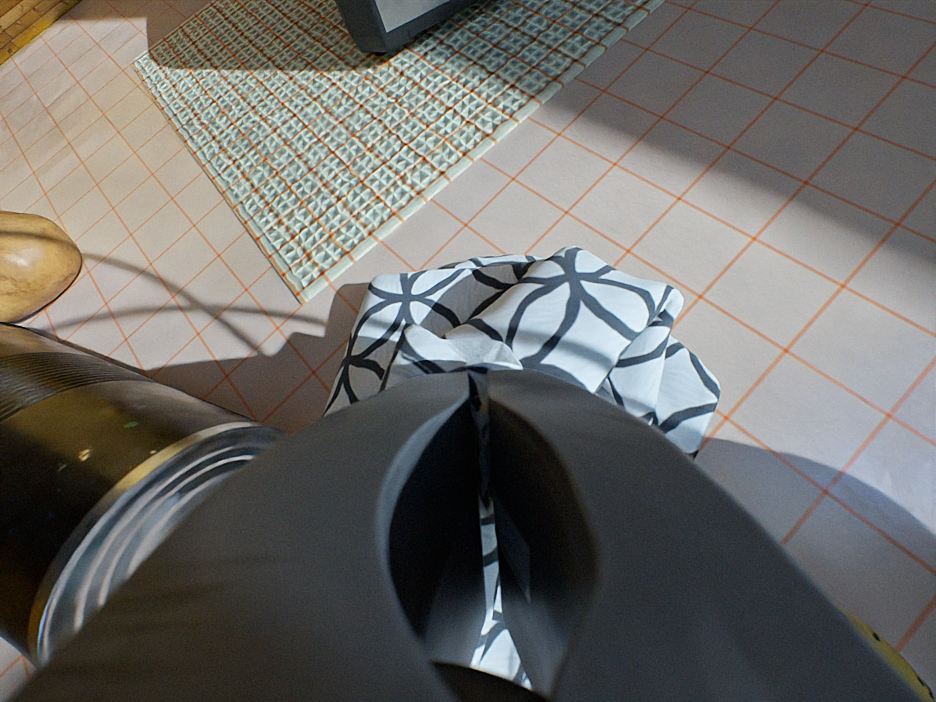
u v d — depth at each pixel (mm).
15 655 203
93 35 425
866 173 190
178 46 372
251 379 229
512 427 64
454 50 283
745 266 188
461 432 72
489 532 126
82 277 293
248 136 302
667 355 167
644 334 161
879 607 138
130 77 377
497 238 224
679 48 242
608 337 137
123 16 425
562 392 71
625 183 218
